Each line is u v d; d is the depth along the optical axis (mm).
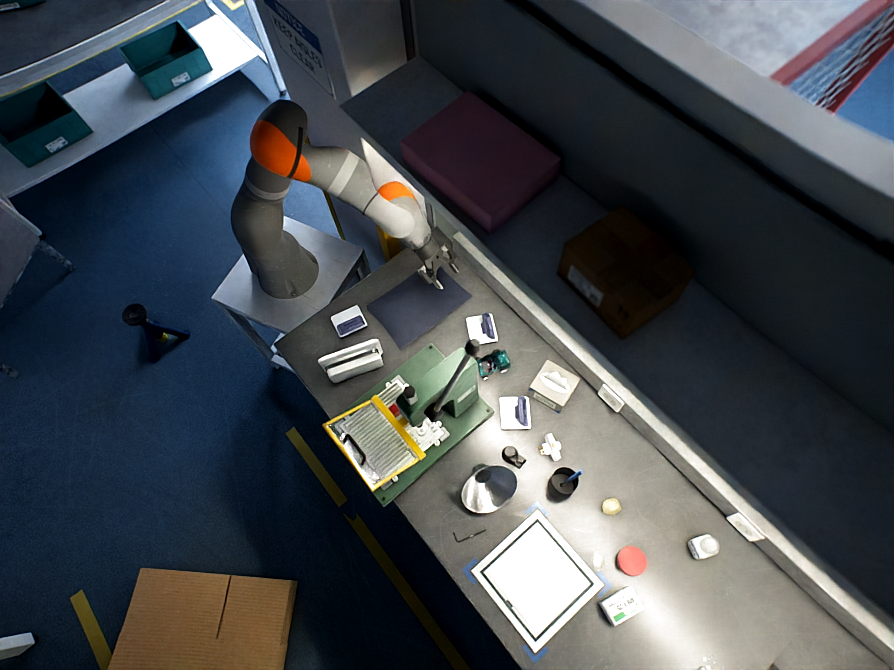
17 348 3107
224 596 2429
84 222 3435
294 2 1543
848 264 910
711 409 1102
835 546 994
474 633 2407
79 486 2773
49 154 3359
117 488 2757
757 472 1049
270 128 1557
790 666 1585
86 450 2845
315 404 2869
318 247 2351
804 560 1564
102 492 2753
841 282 939
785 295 1047
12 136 3438
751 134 928
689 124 1017
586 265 1116
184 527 2661
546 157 1292
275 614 2388
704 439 1079
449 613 2444
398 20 1557
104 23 2851
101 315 3161
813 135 883
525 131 1374
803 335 1074
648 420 1744
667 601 1657
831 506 1019
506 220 1304
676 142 1027
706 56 966
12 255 2888
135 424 2885
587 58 1078
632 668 1595
